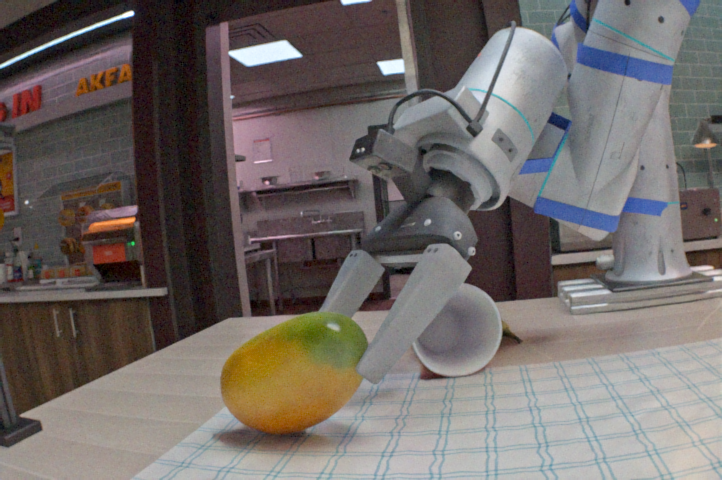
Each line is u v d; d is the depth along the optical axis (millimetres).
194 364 721
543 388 496
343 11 4073
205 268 2373
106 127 3063
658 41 465
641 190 771
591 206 567
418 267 421
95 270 2511
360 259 518
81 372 2381
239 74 5595
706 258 1969
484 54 541
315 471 375
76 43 2988
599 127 529
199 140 2322
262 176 7017
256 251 3812
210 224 2341
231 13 2341
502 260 2171
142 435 456
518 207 2030
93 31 2337
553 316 803
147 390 602
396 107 491
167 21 2189
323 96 6817
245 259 3231
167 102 2213
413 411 484
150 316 2326
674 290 753
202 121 2314
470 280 2197
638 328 654
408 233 462
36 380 2445
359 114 6764
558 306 871
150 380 646
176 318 2273
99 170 3090
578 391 471
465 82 524
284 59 5228
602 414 407
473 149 472
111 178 3080
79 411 520
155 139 2229
